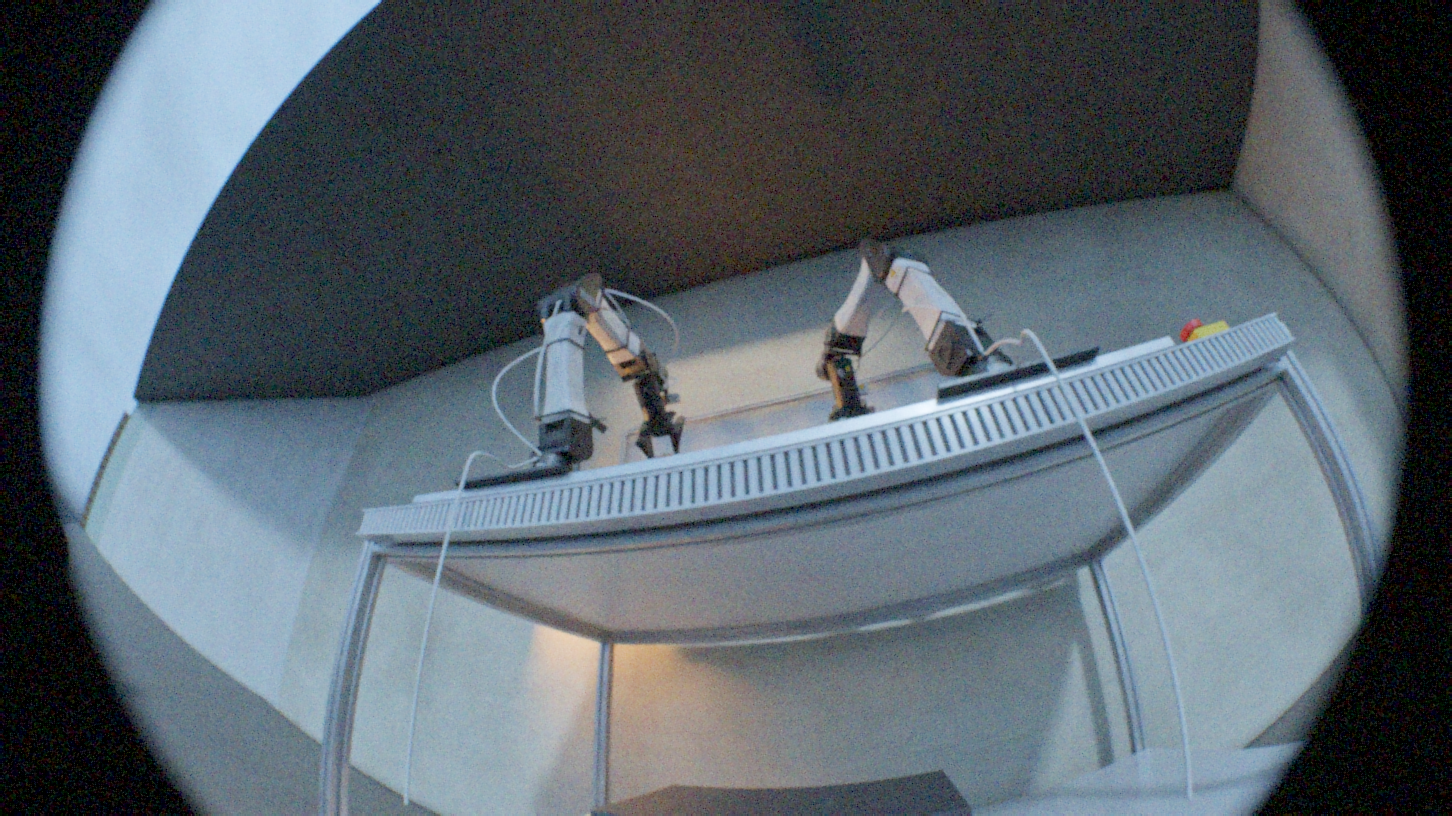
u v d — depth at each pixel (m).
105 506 1.632
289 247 1.720
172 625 1.268
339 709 0.367
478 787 0.926
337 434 2.528
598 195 1.771
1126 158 1.485
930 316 0.601
